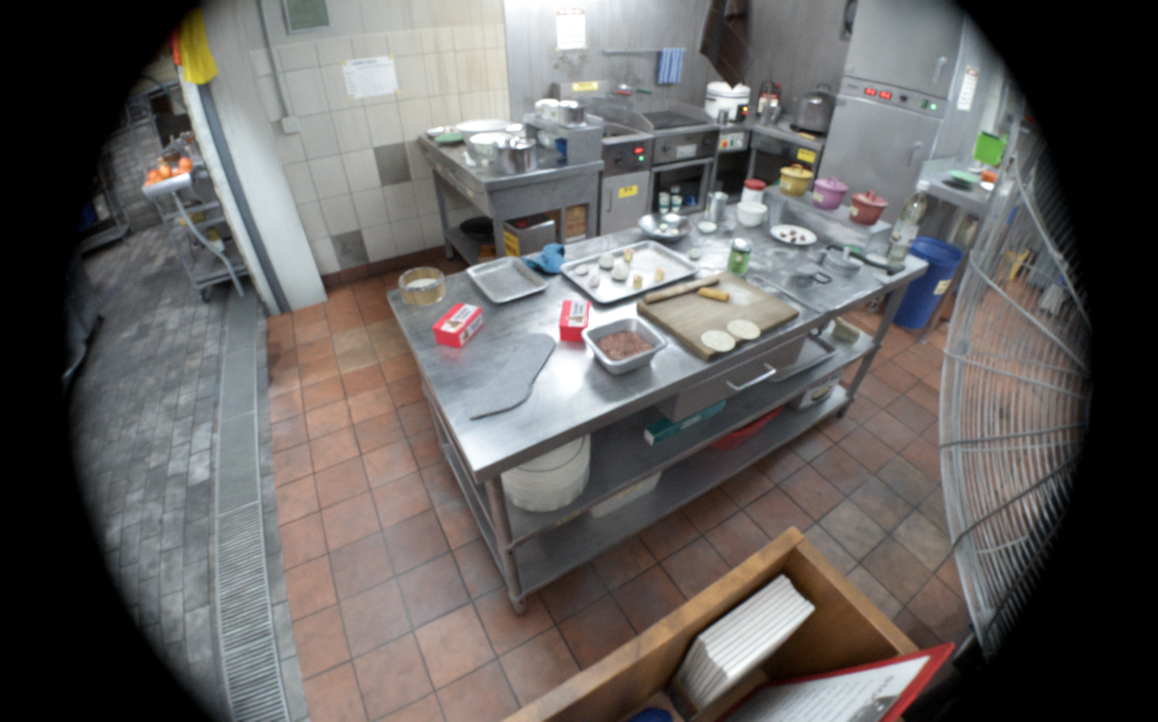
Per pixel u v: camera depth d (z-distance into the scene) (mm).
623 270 1414
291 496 1742
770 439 1808
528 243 2422
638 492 1559
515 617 1405
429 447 1957
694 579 1502
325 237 2866
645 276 1454
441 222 3153
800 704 393
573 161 2179
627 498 1545
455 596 1455
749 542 1604
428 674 1263
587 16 2921
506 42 2767
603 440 1407
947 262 2343
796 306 1316
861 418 2081
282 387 2254
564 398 1012
